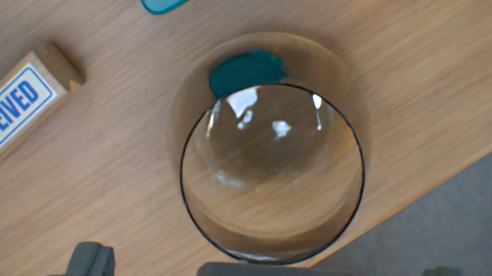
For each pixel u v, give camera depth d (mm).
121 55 459
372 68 458
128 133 465
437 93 460
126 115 464
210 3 454
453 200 1393
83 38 457
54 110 449
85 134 465
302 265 475
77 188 470
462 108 461
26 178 470
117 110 463
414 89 460
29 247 476
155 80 460
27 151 467
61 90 415
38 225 474
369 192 469
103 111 463
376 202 469
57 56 443
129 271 477
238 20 455
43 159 468
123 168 468
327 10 454
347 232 472
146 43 458
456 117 462
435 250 1406
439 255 1407
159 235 474
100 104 463
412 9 453
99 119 464
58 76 420
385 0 453
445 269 276
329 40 456
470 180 1387
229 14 455
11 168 469
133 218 472
